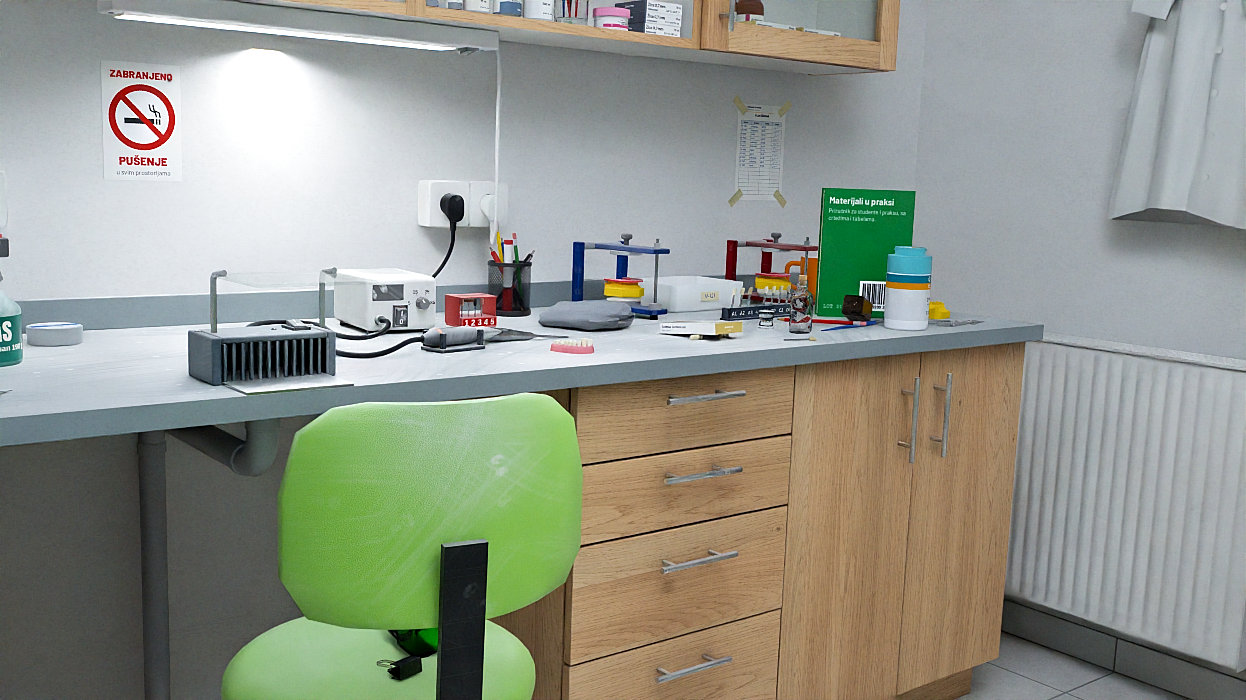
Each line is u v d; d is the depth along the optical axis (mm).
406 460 1140
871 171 2988
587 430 1778
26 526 1890
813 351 2012
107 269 1911
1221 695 2558
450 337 1806
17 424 1269
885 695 2317
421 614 1167
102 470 1949
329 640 1436
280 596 2171
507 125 2326
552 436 1231
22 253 1832
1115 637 2739
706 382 1912
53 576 1925
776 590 2081
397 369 1635
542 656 1873
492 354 1793
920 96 3063
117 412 1331
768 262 2649
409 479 1143
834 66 2558
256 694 1293
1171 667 2639
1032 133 2826
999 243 2914
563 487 1254
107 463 1952
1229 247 2493
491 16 2018
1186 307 2571
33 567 1905
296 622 1483
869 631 2258
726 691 2041
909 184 3084
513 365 1701
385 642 1439
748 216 2752
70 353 1671
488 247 2338
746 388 1969
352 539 1142
